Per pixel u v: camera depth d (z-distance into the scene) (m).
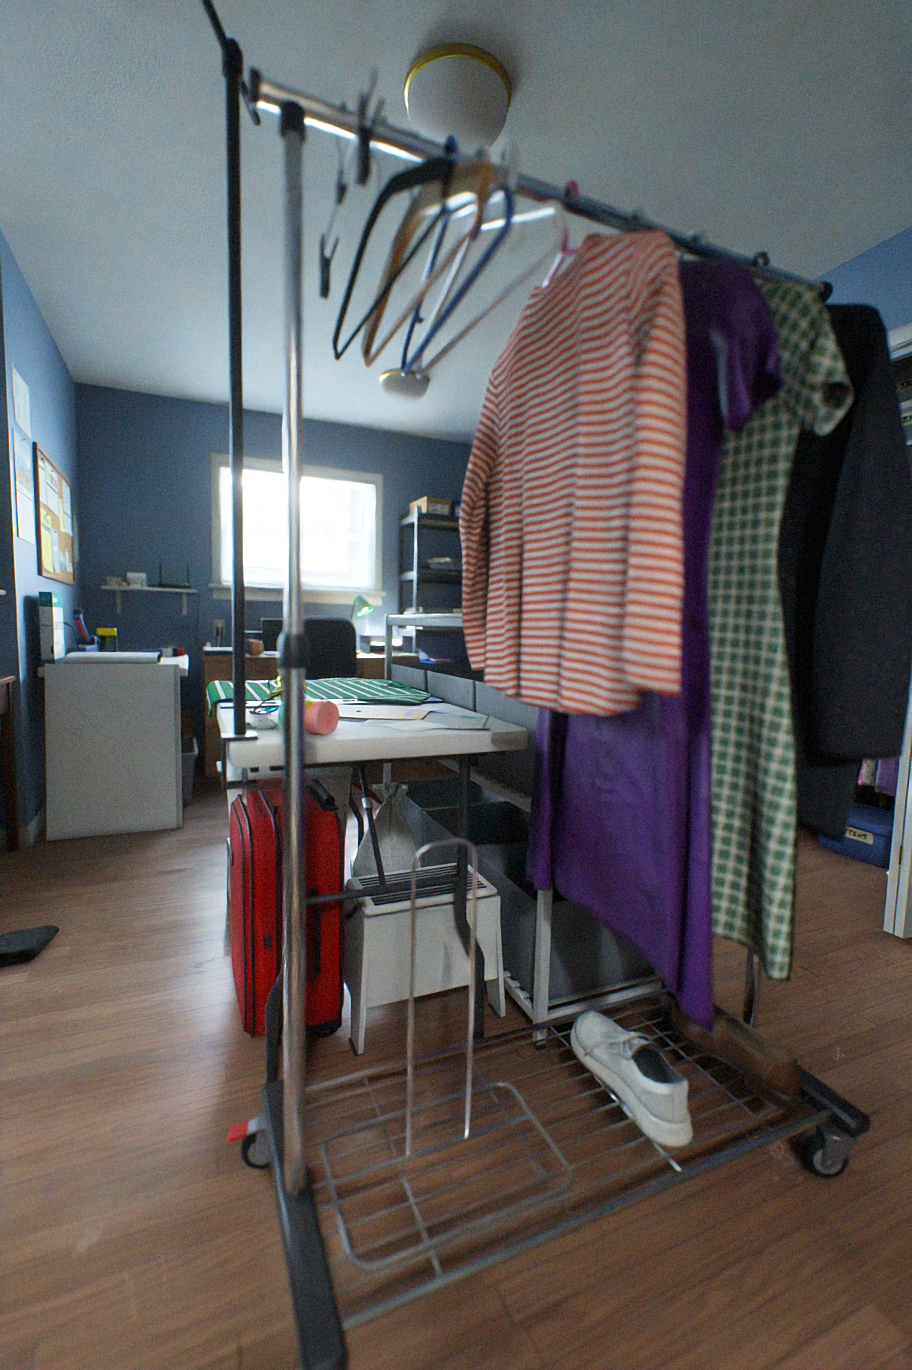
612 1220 0.996
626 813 0.986
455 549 4.995
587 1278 0.906
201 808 3.149
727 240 2.317
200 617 4.279
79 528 3.936
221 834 2.769
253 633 4.123
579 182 2.037
